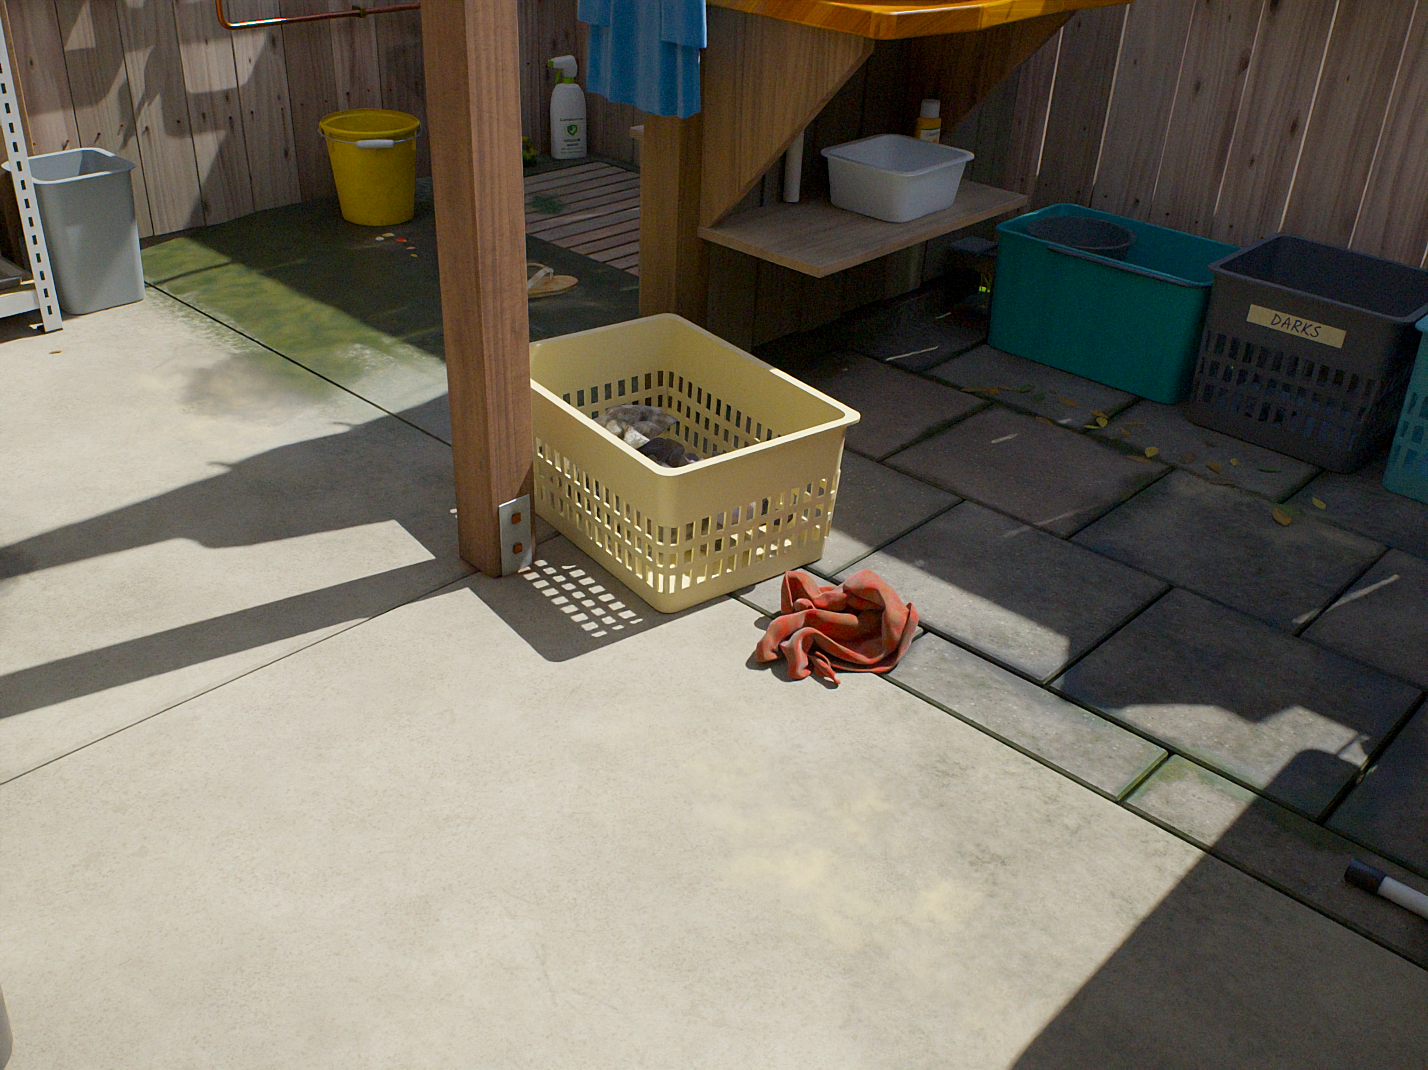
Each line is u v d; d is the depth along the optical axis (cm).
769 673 193.1
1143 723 187.2
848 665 194.9
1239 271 267.2
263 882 154.5
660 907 153.6
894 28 203.5
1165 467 255.4
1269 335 254.9
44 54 296.9
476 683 188.1
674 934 150.2
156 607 201.0
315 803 166.1
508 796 168.4
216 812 164.0
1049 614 210.0
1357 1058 139.9
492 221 183.7
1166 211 297.2
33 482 231.6
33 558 211.0
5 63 259.4
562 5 395.2
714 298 259.7
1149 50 287.2
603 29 230.8
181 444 246.0
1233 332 259.5
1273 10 267.1
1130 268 271.8
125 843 158.9
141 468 237.5
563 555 218.7
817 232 247.0
